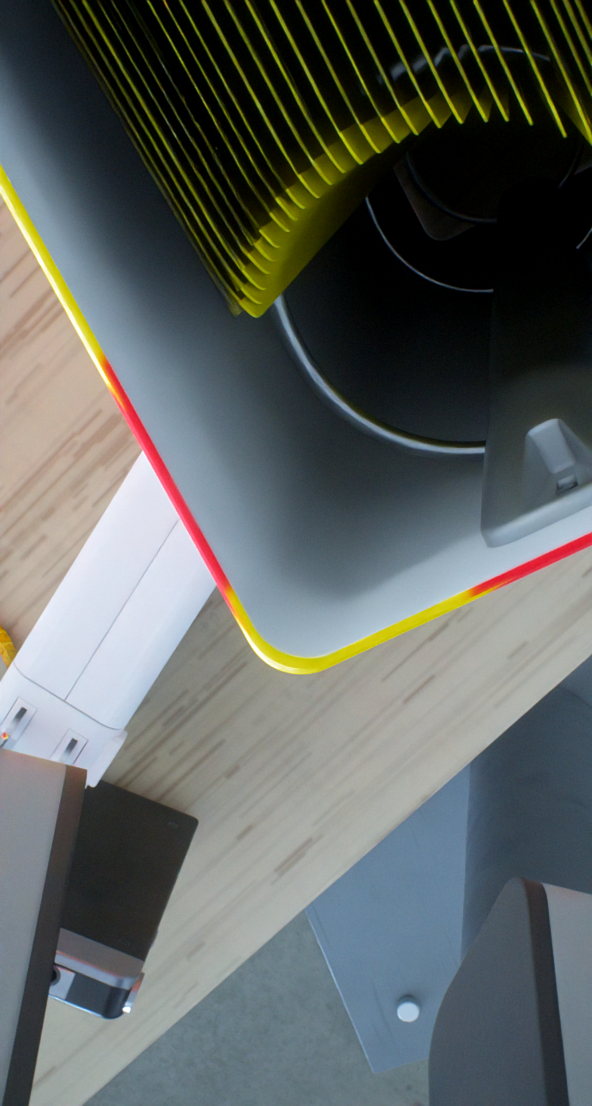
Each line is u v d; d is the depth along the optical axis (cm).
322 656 14.4
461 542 15.6
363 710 47.4
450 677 47.0
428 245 42.5
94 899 42.2
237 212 14.4
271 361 19.8
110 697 39.9
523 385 17.3
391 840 149.6
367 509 18.8
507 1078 13.4
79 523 46.9
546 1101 12.6
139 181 17.8
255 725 47.8
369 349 26.9
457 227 44.1
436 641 46.8
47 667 39.9
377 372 26.2
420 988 152.7
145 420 14.2
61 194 14.9
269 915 49.2
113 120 17.9
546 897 14.1
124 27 14.3
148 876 44.2
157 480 38.6
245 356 18.6
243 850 48.8
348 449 21.3
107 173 16.7
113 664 39.7
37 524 47.1
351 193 23.8
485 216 40.2
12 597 47.6
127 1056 50.7
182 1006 50.1
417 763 47.6
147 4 14.5
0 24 15.5
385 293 31.6
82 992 39.8
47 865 12.8
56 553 47.2
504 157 43.6
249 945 49.5
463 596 14.1
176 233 18.2
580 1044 13.0
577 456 15.7
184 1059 158.1
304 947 154.2
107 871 43.7
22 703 40.2
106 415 46.2
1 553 47.4
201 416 15.9
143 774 48.5
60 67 16.8
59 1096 51.2
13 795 13.3
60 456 46.5
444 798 148.2
